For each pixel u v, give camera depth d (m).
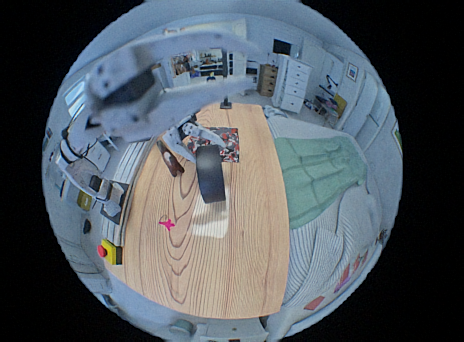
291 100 1.644
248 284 0.166
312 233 0.361
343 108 1.221
